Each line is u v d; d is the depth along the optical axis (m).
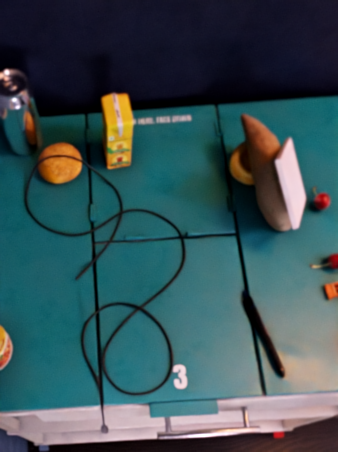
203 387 0.647
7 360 0.664
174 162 0.770
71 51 0.719
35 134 0.744
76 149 0.760
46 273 0.713
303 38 0.719
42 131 0.767
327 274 0.695
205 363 0.658
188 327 0.676
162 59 0.742
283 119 0.790
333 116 0.788
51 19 0.667
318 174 0.752
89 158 0.796
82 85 0.782
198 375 0.653
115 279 0.705
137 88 0.795
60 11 0.657
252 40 0.718
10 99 0.670
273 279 0.696
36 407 0.647
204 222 0.731
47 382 0.658
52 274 0.712
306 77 0.792
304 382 0.645
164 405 0.642
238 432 0.712
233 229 0.725
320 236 0.716
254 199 0.742
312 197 0.739
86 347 0.673
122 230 0.732
